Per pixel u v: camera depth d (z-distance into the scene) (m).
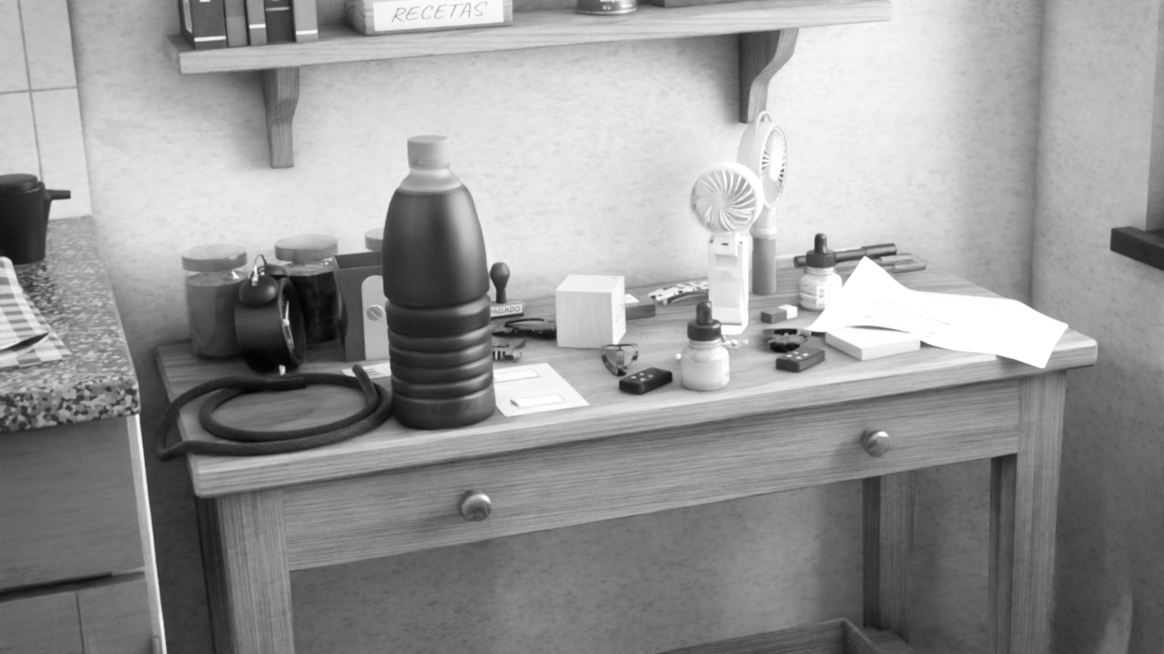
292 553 1.746
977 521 2.536
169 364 1.983
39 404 1.413
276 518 1.730
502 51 2.118
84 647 1.523
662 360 1.940
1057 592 2.490
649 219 2.240
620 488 1.845
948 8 2.296
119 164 2.009
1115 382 2.290
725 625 2.445
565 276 2.224
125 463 1.490
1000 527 2.058
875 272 2.167
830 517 2.452
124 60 1.980
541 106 2.153
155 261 2.053
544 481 1.814
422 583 2.277
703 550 2.401
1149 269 2.189
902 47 2.289
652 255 2.255
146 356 2.080
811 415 1.896
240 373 1.943
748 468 1.888
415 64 2.088
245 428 1.771
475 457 1.757
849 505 2.457
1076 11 2.269
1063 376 1.988
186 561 2.165
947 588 2.551
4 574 1.483
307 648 2.250
